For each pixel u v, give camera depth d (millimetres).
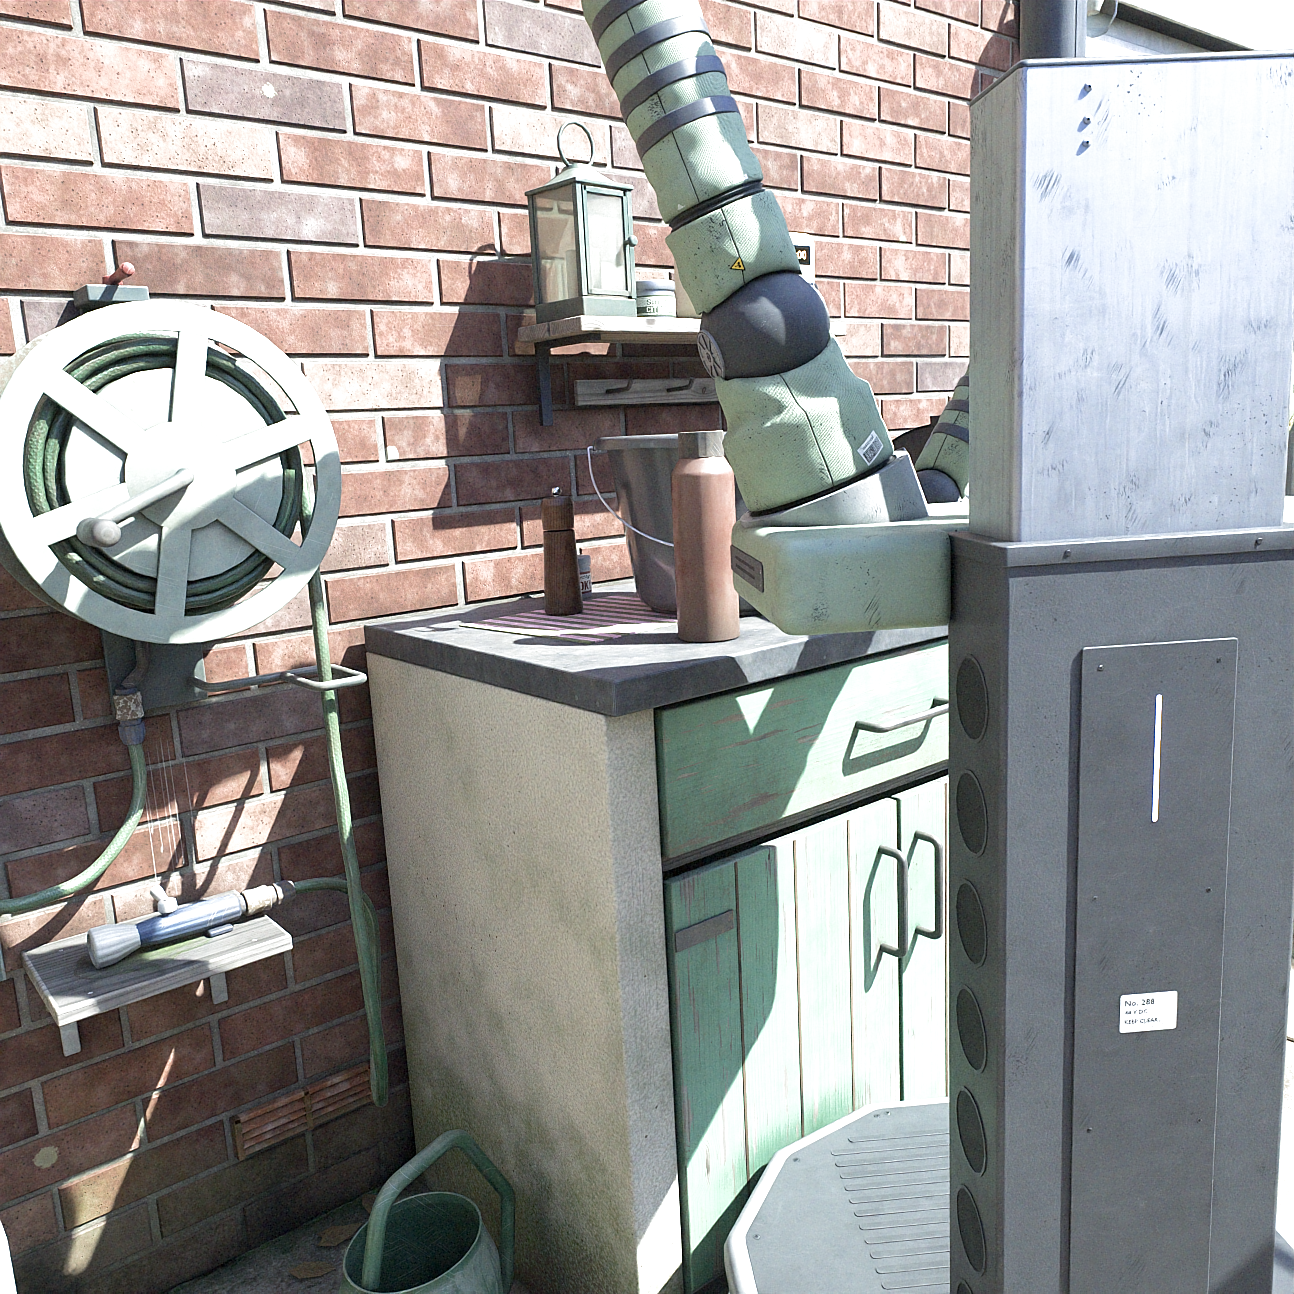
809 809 1422
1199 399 814
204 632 1282
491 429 1738
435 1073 1667
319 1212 1707
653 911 1253
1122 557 813
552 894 1318
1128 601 822
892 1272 1182
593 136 1792
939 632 1492
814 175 2107
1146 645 827
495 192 1694
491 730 1370
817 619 904
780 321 994
